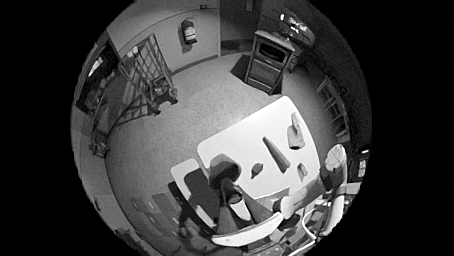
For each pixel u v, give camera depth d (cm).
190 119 116.6
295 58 109.1
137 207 60.5
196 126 113.6
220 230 8.4
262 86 122.1
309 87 146.5
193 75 142.5
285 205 13.4
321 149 97.9
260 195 33.0
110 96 64.1
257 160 38.7
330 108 132.1
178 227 61.9
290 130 42.7
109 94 59.1
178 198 83.0
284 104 48.2
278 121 44.6
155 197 79.0
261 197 31.6
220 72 143.7
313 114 121.2
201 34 97.0
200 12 50.6
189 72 145.8
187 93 129.8
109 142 99.2
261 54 78.5
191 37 84.8
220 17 71.1
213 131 111.7
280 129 43.2
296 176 34.5
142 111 122.5
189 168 62.2
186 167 62.4
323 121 116.8
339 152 5.6
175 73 145.1
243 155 39.6
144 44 55.2
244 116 117.6
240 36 124.8
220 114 118.5
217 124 114.4
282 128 43.4
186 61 136.2
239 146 40.9
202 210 50.7
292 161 37.5
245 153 39.9
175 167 62.0
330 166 7.1
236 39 130.5
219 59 158.0
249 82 127.8
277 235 17.0
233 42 136.4
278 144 40.8
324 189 5.8
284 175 35.5
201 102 124.3
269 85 116.7
